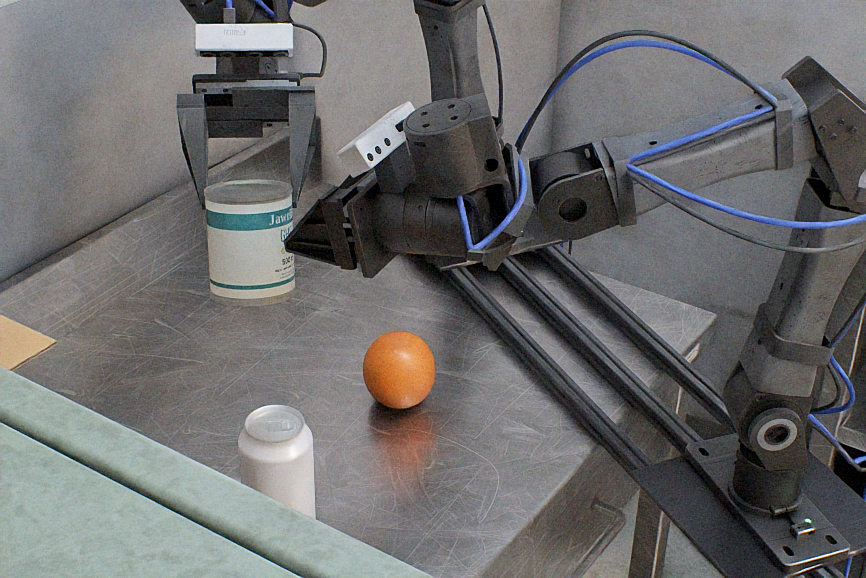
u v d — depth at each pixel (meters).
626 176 1.083
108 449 0.268
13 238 1.518
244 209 1.219
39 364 1.548
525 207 1.101
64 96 1.516
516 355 1.582
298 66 1.868
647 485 1.344
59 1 1.466
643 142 1.109
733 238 2.498
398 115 1.135
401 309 1.662
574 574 1.430
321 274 1.730
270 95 1.274
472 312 1.659
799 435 1.233
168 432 1.446
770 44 2.289
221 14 1.270
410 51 2.100
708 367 2.660
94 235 1.603
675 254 2.586
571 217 1.117
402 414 1.481
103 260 1.612
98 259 1.604
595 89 2.525
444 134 1.052
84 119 1.553
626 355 1.586
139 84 1.612
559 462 1.414
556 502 1.382
